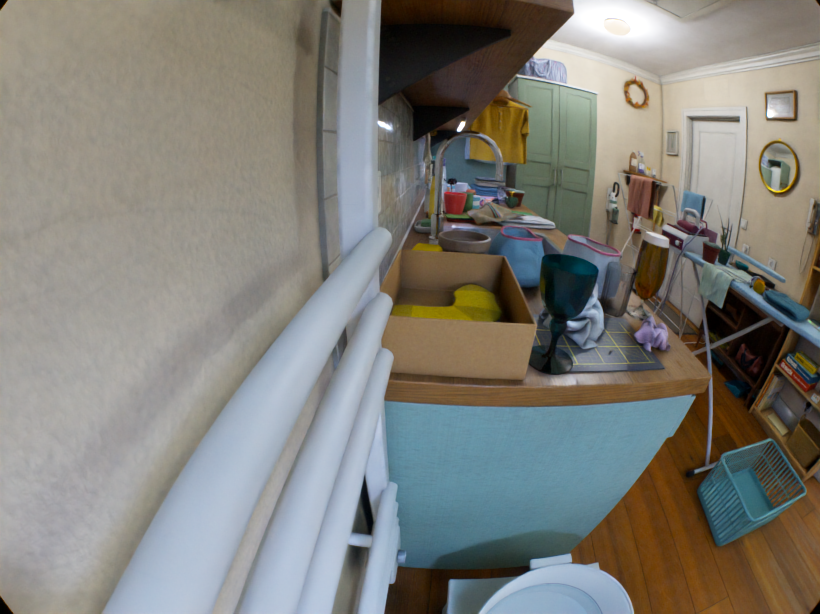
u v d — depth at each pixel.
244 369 0.206
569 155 2.448
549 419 0.427
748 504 0.636
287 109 0.225
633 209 2.150
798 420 0.762
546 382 0.409
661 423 0.422
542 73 2.199
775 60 0.586
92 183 0.069
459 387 0.413
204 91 0.122
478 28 0.313
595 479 0.495
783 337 0.959
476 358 0.408
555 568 0.422
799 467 0.570
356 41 0.190
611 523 0.883
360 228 0.260
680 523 0.751
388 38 0.332
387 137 0.637
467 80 0.645
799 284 0.898
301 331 0.119
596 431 0.434
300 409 0.100
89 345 0.076
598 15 1.398
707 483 0.851
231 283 0.188
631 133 2.578
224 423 0.073
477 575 0.791
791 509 0.454
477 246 0.663
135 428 0.098
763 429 0.989
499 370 0.413
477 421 0.438
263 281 0.230
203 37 0.101
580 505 0.541
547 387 0.402
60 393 0.058
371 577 0.284
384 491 0.413
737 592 0.325
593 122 2.262
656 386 0.388
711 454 1.018
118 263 0.093
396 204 0.839
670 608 0.428
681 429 1.249
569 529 0.600
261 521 0.203
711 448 1.053
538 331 0.528
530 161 2.525
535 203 2.685
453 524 0.589
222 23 0.110
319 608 0.101
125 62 0.062
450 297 0.642
